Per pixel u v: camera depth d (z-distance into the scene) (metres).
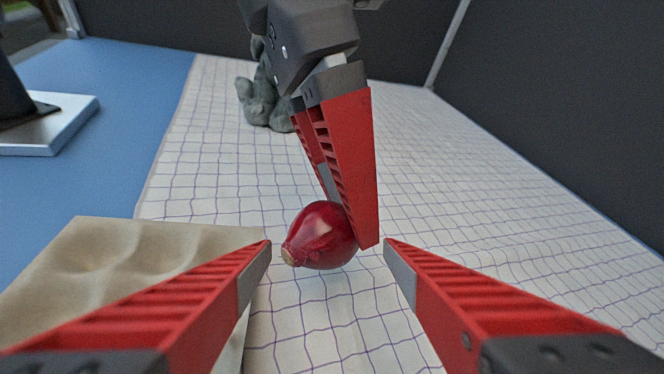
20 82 0.299
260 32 0.163
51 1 2.681
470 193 0.443
